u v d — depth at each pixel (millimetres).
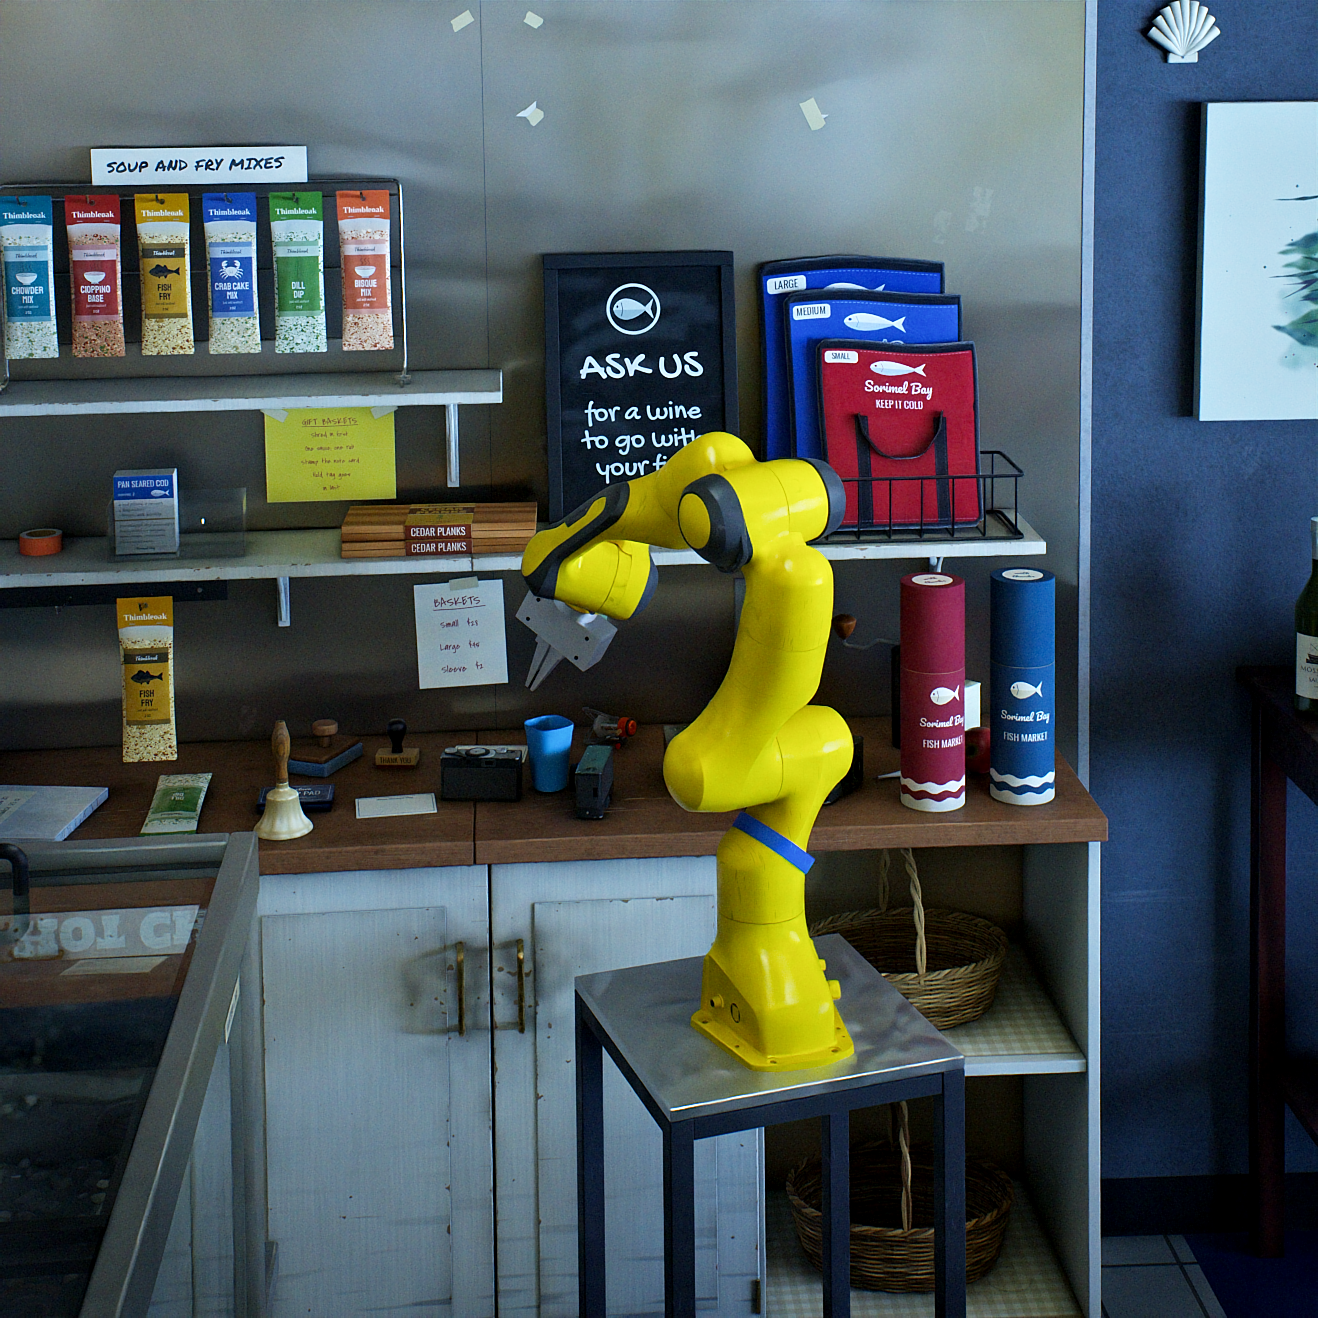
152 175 3569
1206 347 3729
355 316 3547
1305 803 3880
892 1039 2905
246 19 3584
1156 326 3756
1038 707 3386
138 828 3362
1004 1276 3626
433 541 3513
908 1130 3886
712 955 2940
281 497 3681
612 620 3751
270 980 3313
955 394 3638
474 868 3318
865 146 3681
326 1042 3331
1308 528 3819
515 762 3428
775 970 2882
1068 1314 3529
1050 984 3668
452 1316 3401
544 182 3650
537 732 3446
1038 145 3701
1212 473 3795
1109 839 3864
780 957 2896
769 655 2812
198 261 3627
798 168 3677
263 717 3729
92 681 3701
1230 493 3802
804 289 3679
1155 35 3678
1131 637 3822
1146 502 3794
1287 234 3715
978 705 3669
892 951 3725
